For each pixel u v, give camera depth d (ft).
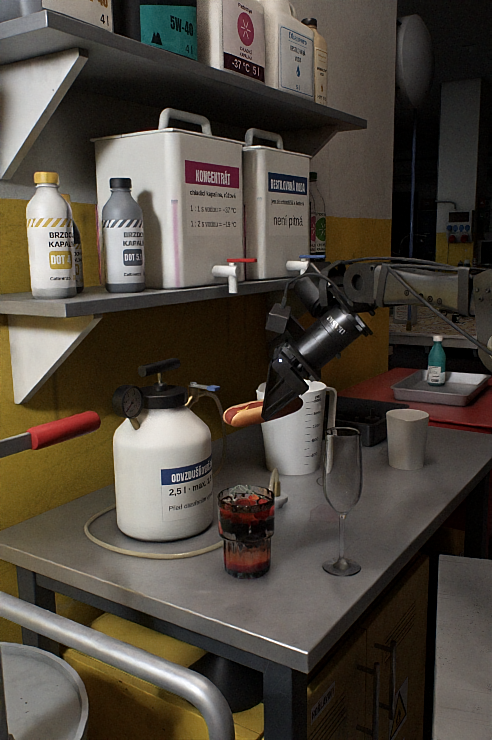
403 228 46.439
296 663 2.749
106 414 4.651
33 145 3.953
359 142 7.620
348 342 3.419
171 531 3.705
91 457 4.568
